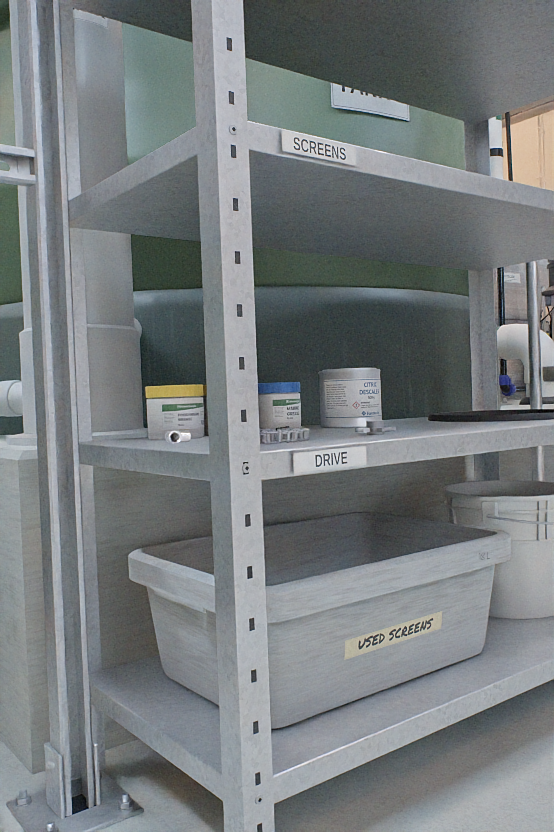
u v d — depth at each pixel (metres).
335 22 1.101
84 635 0.945
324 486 1.375
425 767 1.030
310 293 1.509
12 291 1.609
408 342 1.600
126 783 1.018
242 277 0.721
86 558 1.044
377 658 0.923
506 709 1.205
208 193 0.719
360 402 1.137
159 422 0.996
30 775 1.049
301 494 1.342
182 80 1.479
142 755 1.096
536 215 1.063
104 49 1.209
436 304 1.660
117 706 0.943
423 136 1.659
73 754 0.979
